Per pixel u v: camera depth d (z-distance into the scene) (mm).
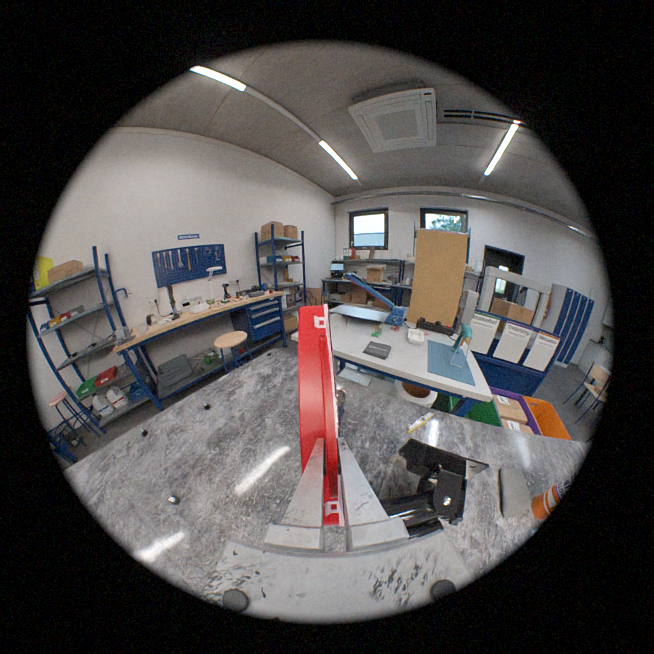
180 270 1248
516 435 159
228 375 572
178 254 1161
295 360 692
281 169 1769
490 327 708
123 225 481
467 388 320
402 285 2700
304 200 2510
